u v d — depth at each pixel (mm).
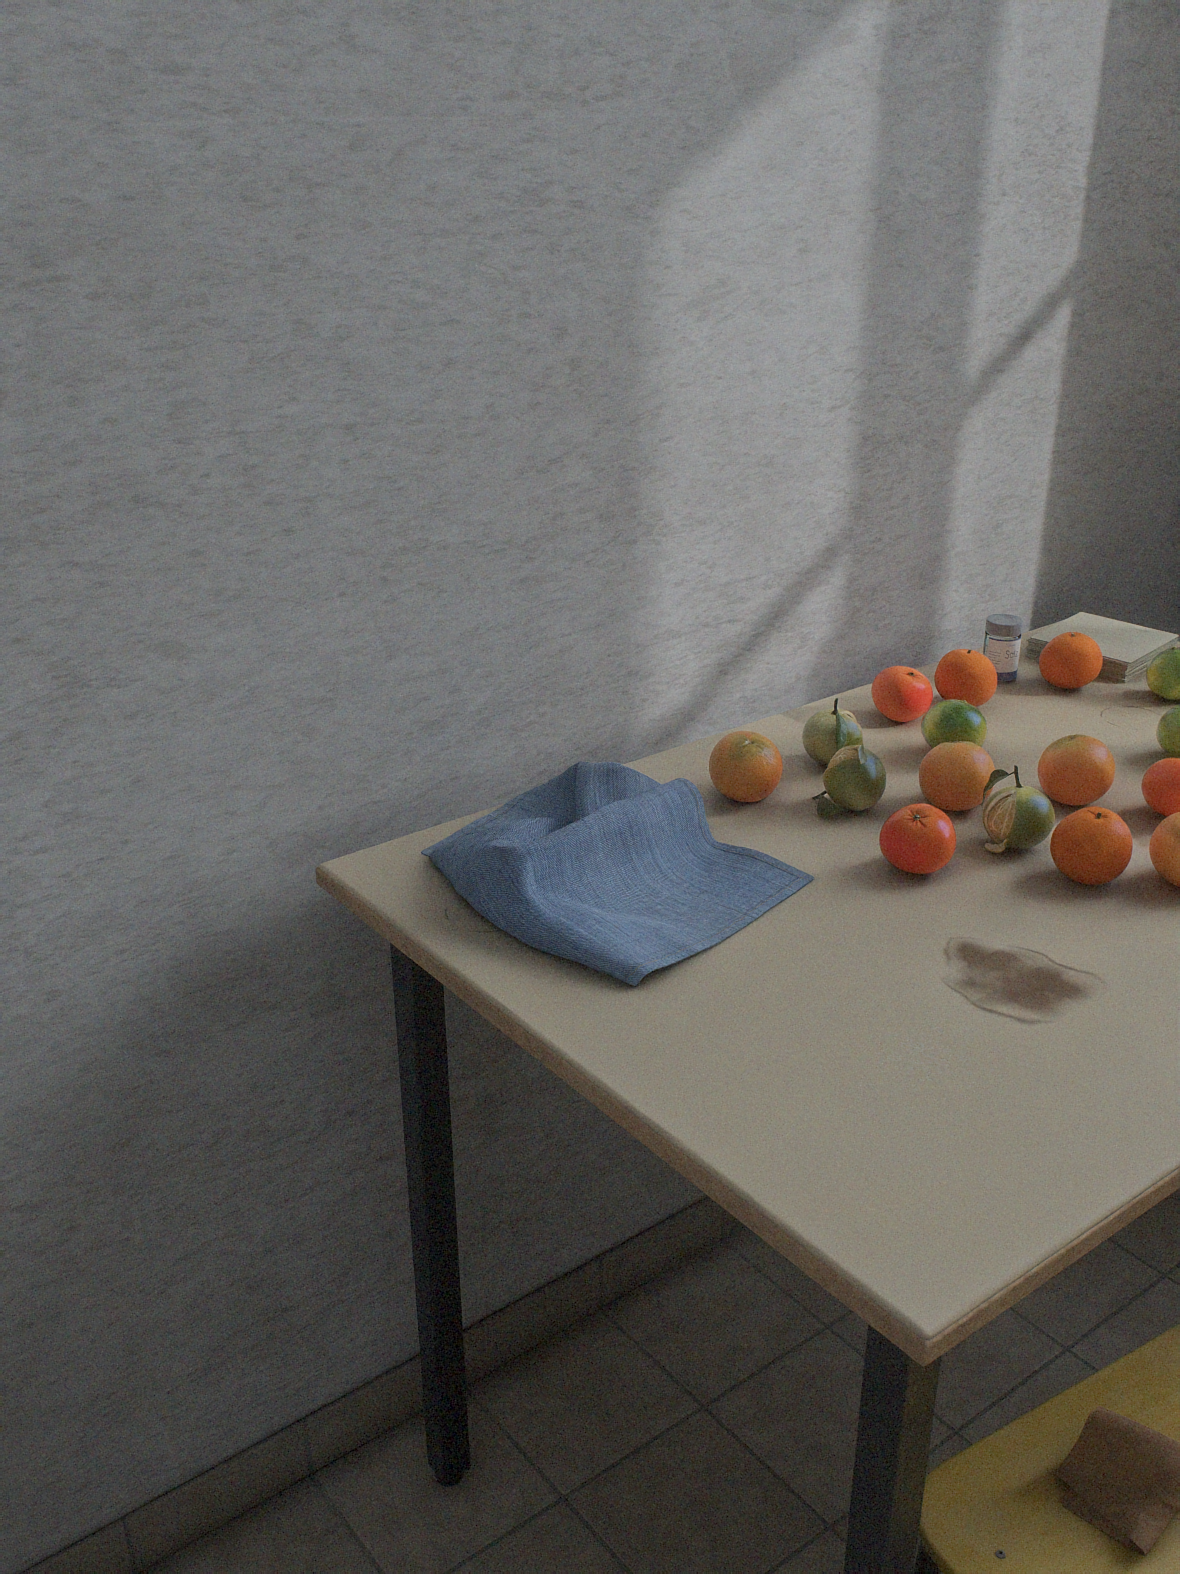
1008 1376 1768
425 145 1206
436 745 1421
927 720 1509
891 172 1523
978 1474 1104
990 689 1618
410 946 1221
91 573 1160
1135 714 1628
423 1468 1657
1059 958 1184
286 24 1107
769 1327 1839
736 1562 1550
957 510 1771
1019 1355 1797
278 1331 1557
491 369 1316
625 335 1391
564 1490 1630
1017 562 1877
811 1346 1811
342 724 1348
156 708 1232
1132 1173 954
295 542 1257
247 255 1149
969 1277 873
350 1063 1491
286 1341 1569
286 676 1296
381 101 1172
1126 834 1266
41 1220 1334
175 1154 1399
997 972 1164
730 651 1619
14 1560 1448
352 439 1257
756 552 1592
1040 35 1585
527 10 1220
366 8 1139
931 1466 1655
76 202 1061
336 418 1241
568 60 1258
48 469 1113
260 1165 1466
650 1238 1879
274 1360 1567
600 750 1552
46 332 1079
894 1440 953
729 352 1474
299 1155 1492
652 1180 1856
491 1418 1717
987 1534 1058
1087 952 1192
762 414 1529
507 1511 1607
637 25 1287
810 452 1590
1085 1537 1056
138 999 1317
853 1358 1794
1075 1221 914
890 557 1726
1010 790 1332
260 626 1264
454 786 1451
